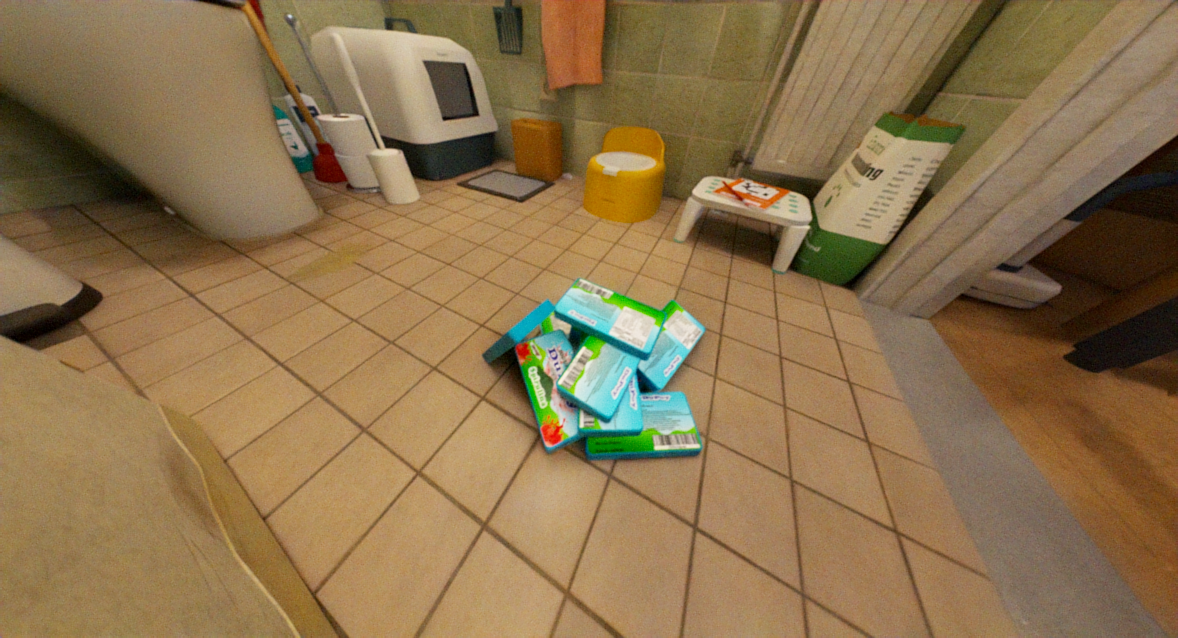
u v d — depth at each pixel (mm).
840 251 596
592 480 313
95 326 435
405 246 668
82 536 146
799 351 482
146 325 442
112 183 746
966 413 405
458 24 1038
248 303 491
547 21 836
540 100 1055
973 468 347
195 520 206
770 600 251
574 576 255
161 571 160
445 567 254
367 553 258
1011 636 247
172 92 458
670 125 902
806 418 387
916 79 593
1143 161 1208
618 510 293
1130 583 280
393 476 305
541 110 1075
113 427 225
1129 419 420
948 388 437
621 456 324
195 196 564
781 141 747
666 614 240
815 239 613
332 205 809
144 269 543
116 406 249
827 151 717
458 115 1228
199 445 289
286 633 186
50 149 673
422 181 1008
